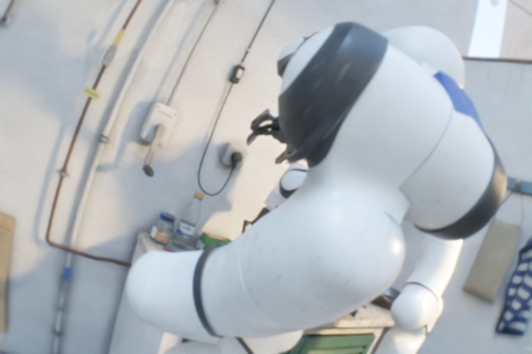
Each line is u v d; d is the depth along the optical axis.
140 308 0.346
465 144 0.227
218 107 1.225
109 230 1.067
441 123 0.220
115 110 0.980
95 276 1.053
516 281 1.266
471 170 0.230
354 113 0.215
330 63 0.209
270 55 1.300
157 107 1.025
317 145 0.226
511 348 1.191
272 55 1.305
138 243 1.101
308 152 0.223
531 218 1.366
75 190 0.971
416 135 0.217
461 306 1.492
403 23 1.703
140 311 0.347
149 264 0.368
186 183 1.212
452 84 0.247
